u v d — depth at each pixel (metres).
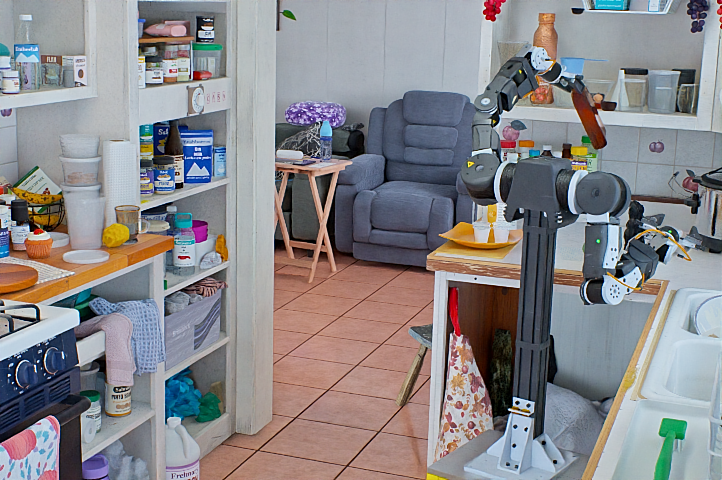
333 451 4.011
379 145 7.161
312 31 7.519
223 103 3.806
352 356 5.066
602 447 1.770
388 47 7.360
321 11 7.470
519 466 2.701
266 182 4.021
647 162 3.469
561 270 2.921
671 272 2.929
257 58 3.852
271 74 3.971
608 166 3.511
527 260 2.676
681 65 3.380
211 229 4.037
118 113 3.264
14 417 2.275
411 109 7.001
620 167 3.499
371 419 4.323
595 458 1.727
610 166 3.509
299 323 5.547
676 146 3.431
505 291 3.690
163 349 3.331
